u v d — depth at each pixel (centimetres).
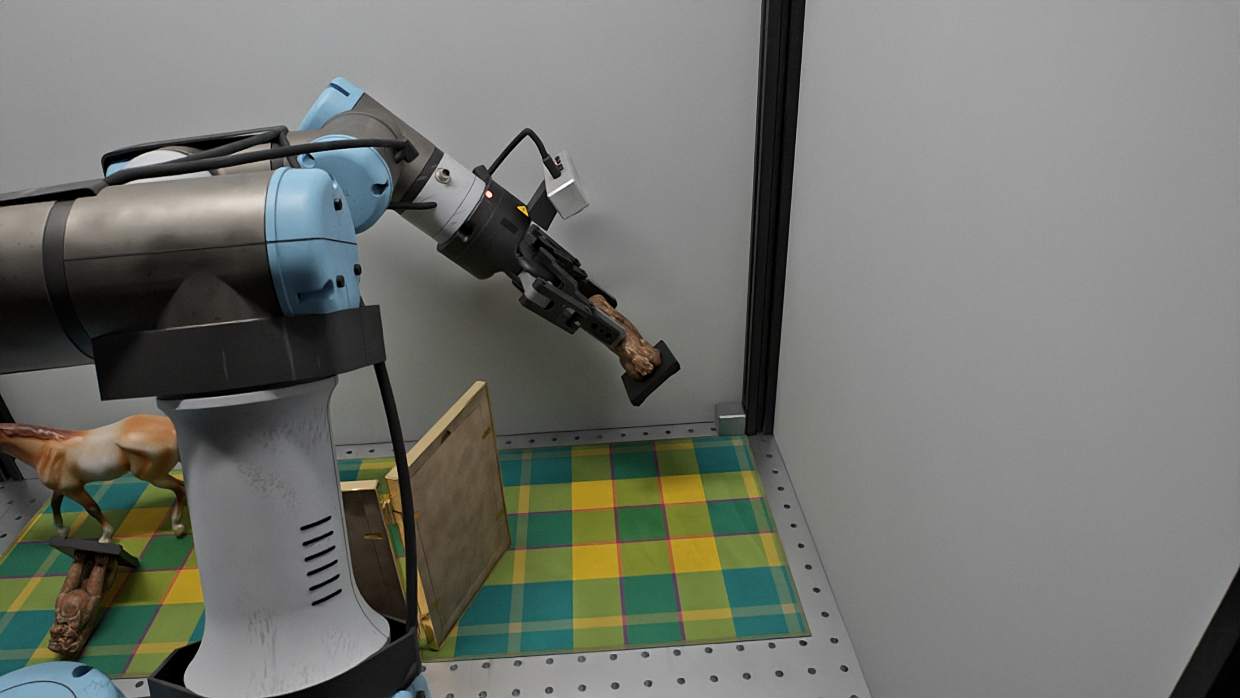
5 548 73.3
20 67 63.8
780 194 70.0
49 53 63.4
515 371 81.7
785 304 75.1
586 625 63.0
